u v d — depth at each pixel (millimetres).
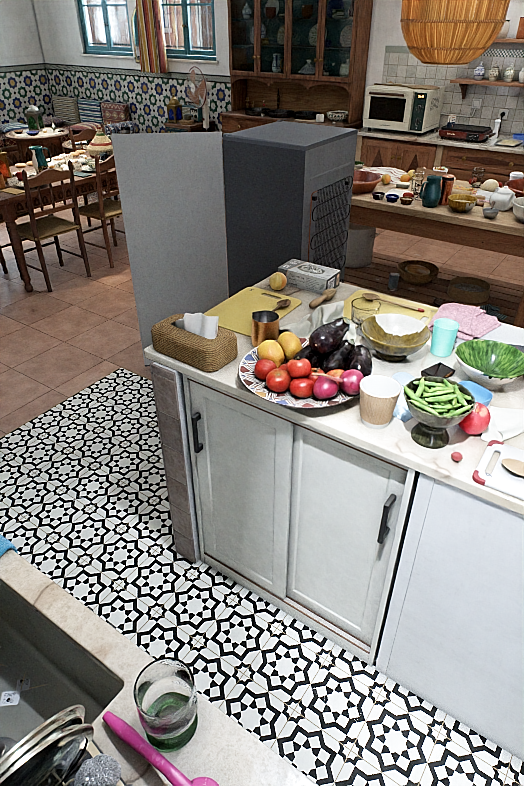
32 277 4558
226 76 6473
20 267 4196
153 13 6484
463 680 1592
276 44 5940
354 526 1604
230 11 5751
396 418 1424
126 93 7466
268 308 1944
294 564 1877
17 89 7889
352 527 1612
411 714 1720
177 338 1620
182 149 2657
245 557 2007
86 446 2783
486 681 1535
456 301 3718
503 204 3247
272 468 1661
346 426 1397
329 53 5663
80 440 2822
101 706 1038
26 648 1142
